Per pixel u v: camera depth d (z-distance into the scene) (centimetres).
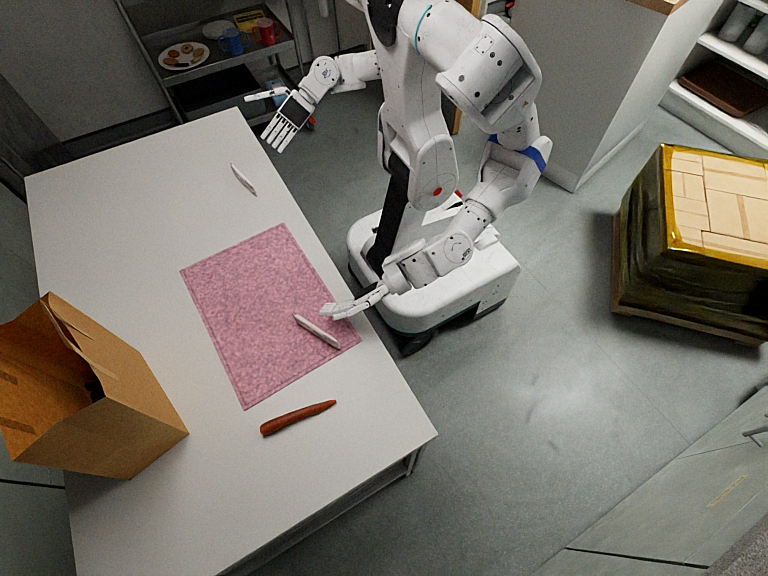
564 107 191.8
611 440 152.0
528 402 160.0
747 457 98.4
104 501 81.2
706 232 145.9
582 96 182.2
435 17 67.4
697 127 244.2
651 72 174.7
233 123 143.6
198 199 124.5
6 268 141.0
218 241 115.7
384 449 85.6
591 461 148.3
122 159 134.6
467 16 66.9
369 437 86.9
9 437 60.5
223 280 108.2
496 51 65.6
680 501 99.6
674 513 95.3
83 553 76.6
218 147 137.0
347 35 270.5
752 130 221.3
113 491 82.1
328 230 207.7
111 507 80.6
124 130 243.2
